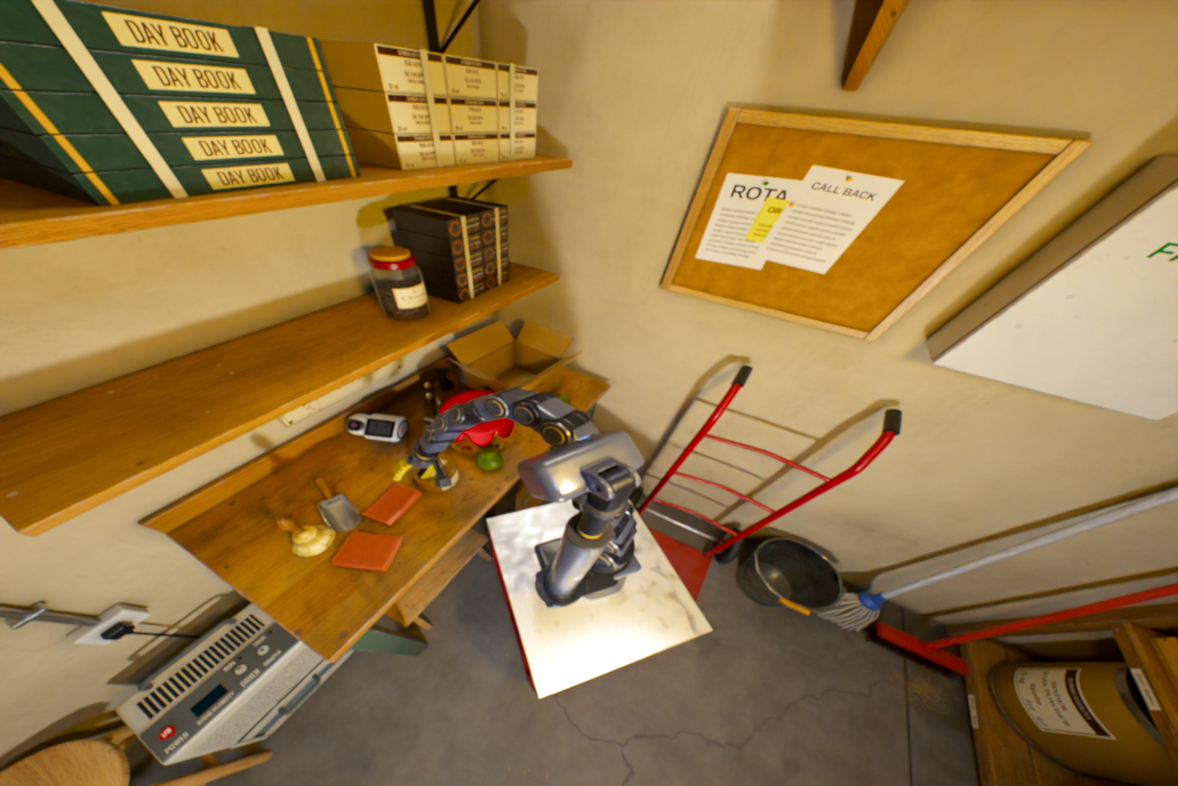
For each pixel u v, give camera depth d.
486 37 0.778
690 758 1.129
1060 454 0.841
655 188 0.835
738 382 0.961
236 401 0.576
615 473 0.298
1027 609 1.222
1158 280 0.512
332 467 0.958
